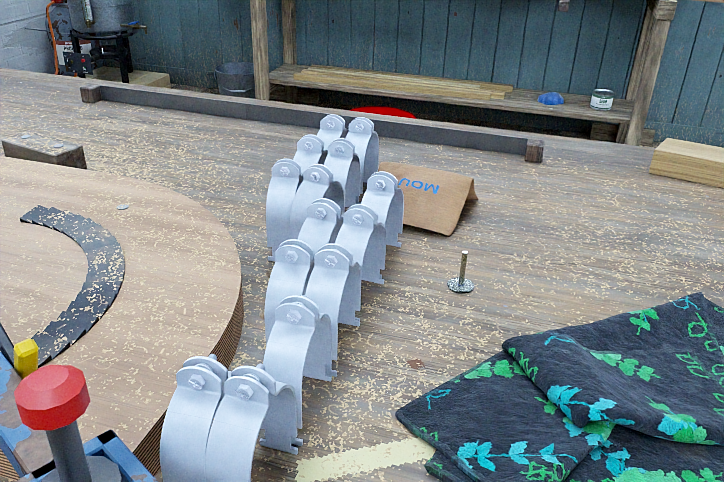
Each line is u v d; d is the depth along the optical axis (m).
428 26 3.569
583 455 0.495
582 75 3.457
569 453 0.490
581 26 3.346
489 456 0.495
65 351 0.541
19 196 0.791
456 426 0.521
